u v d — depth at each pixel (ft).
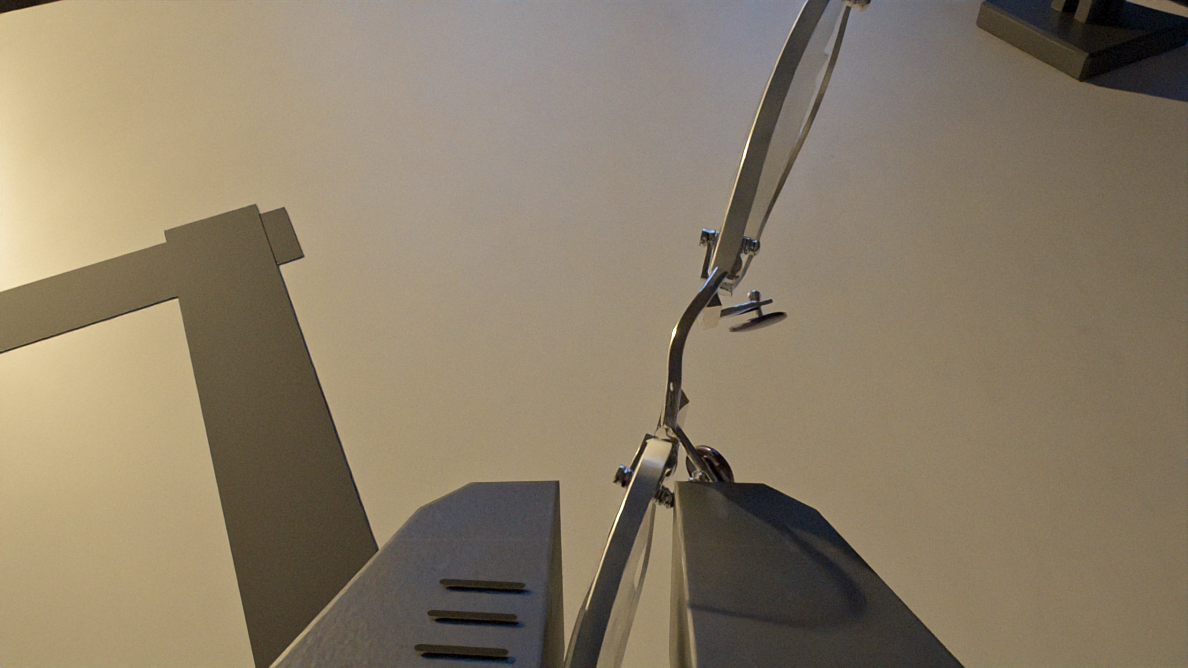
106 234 1.048
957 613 0.656
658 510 0.733
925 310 0.886
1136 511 0.710
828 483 0.744
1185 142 1.069
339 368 0.870
